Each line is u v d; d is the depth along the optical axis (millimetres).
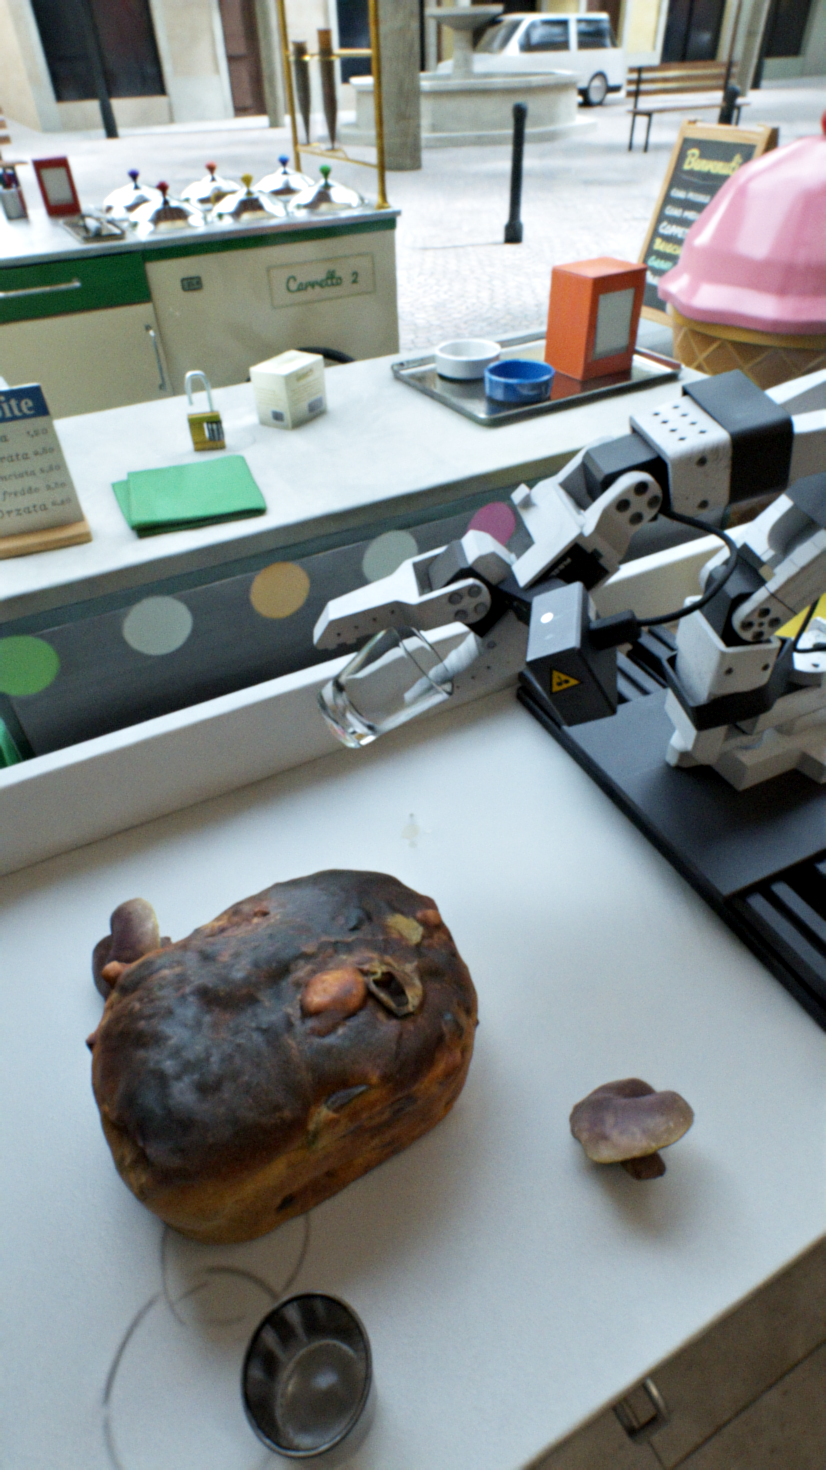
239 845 507
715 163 3553
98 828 506
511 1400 298
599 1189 351
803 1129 368
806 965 399
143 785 502
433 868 488
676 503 340
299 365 1065
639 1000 418
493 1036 406
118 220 2292
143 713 944
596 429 1062
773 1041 400
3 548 832
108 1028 332
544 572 349
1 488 815
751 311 1336
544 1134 369
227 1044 308
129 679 908
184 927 461
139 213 2182
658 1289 323
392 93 9399
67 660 857
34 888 486
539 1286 325
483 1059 397
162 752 494
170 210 2164
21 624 809
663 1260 330
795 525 404
